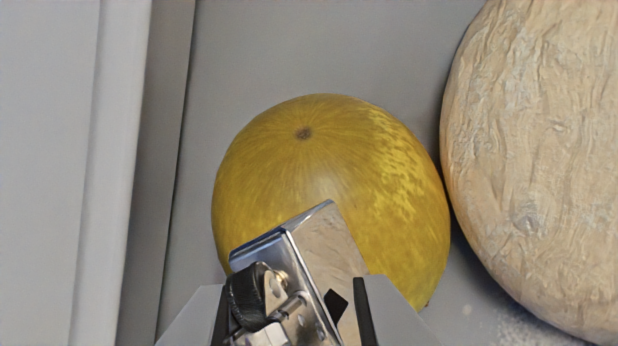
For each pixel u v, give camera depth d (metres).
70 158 0.342
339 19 0.299
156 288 0.327
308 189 0.241
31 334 0.366
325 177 0.241
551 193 0.241
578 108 0.234
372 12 0.295
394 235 0.246
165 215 0.319
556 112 0.236
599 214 0.238
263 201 0.244
